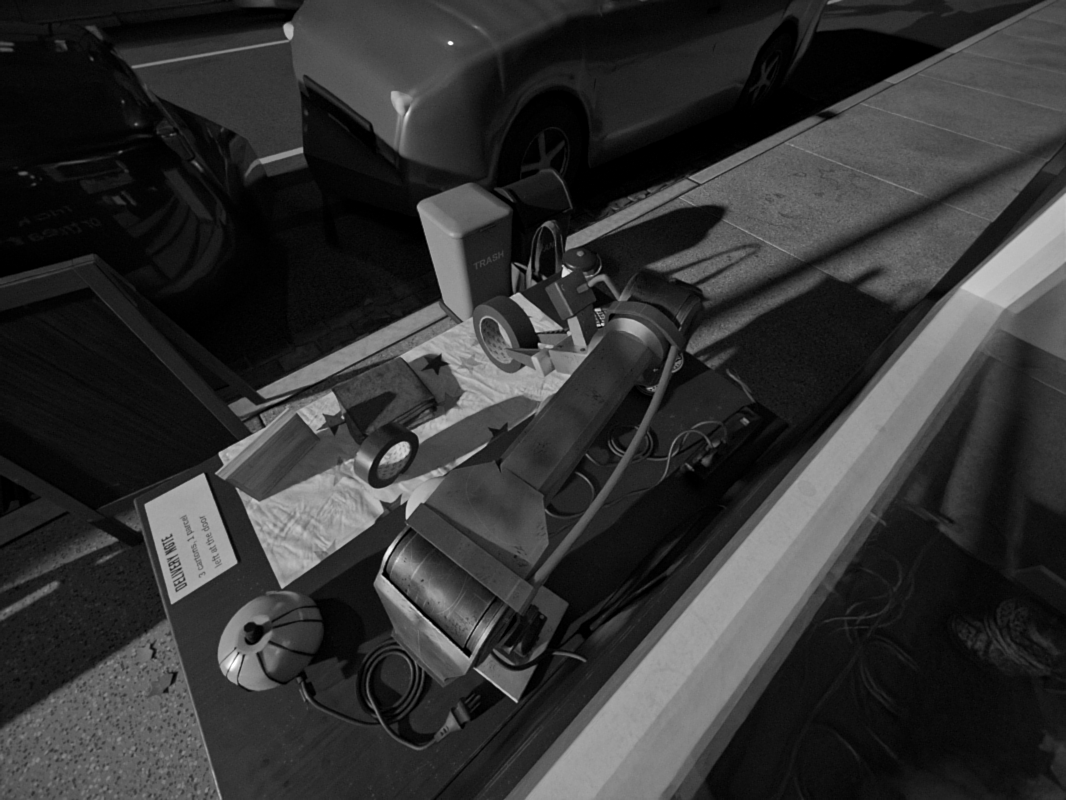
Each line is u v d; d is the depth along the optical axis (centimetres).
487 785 35.2
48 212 137.6
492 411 83.9
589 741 30.4
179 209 163.4
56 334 101.8
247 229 191.0
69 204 139.7
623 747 30.3
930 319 61.0
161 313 120.5
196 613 61.3
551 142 262.3
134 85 170.3
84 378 109.7
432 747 52.8
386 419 78.4
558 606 61.5
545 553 24.6
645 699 32.0
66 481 121.3
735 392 88.1
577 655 57.8
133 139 145.7
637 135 301.5
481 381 88.5
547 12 207.7
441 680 27.4
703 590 36.8
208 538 67.6
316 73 248.8
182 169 159.3
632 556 67.4
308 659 54.0
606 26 226.6
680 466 76.1
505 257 184.2
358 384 83.2
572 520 70.8
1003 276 59.0
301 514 70.5
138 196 151.0
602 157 293.2
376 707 54.2
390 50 207.3
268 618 52.0
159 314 119.8
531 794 28.7
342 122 246.3
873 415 48.5
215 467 75.5
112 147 141.9
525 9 207.2
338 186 256.6
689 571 45.8
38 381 105.0
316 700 53.3
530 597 21.7
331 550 67.0
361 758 52.1
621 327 31.9
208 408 130.5
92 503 128.6
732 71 323.8
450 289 193.6
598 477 75.7
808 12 341.9
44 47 171.2
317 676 57.0
